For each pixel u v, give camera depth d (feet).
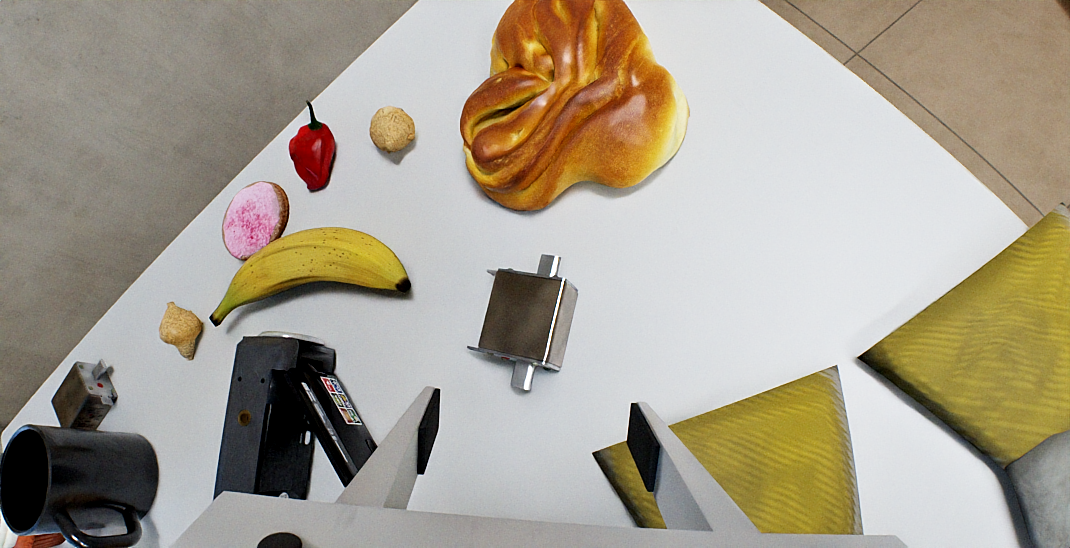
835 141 0.992
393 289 1.236
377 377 1.270
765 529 0.843
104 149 3.499
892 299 0.898
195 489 1.416
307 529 0.268
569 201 1.180
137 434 1.528
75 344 4.639
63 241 3.831
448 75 1.392
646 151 1.042
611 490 1.013
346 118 1.499
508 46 1.142
